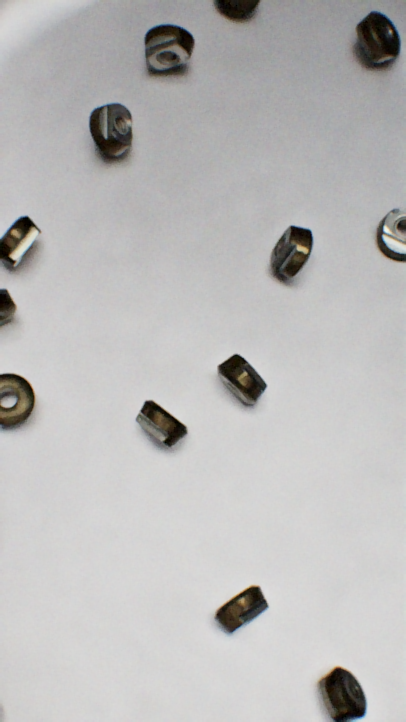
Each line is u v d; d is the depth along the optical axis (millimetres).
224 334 438
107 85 456
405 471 429
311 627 418
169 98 455
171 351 436
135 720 412
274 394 434
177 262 443
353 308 440
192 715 412
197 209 447
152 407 418
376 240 445
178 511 425
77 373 435
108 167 450
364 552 423
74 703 413
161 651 416
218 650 416
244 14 457
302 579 421
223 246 444
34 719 411
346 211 447
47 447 429
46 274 441
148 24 461
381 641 418
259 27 461
